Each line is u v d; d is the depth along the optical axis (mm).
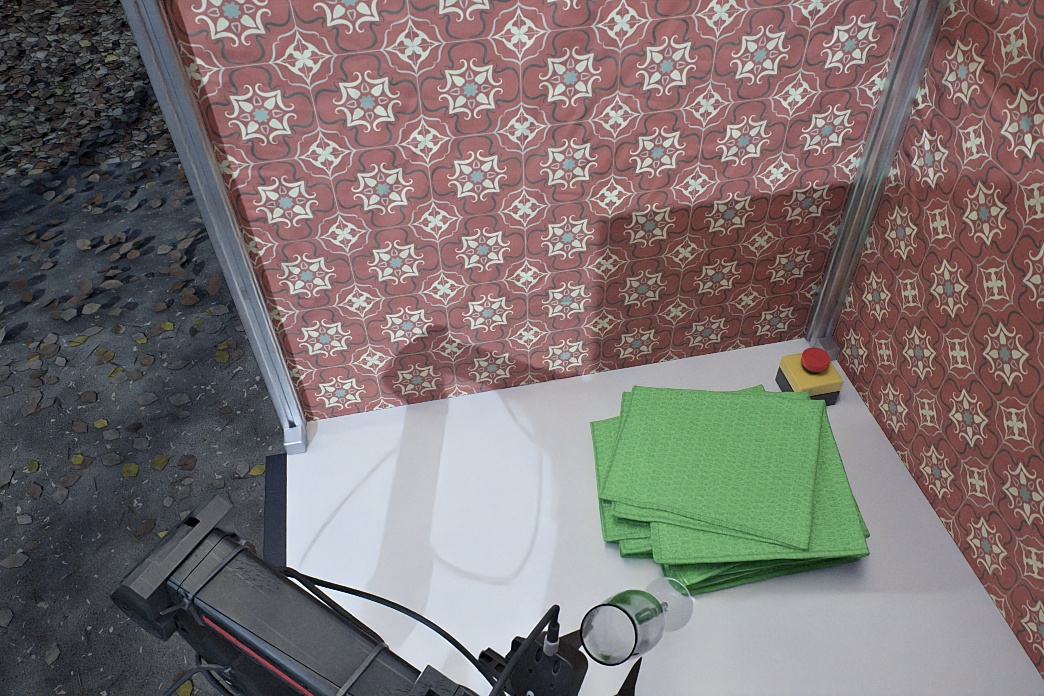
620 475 1031
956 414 999
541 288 1114
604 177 1004
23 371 2472
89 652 1842
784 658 941
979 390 950
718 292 1192
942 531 1054
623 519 1007
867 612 978
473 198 986
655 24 874
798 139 1024
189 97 800
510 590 1009
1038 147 803
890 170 1053
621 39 878
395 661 567
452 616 986
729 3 874
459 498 1106
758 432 1052
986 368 932
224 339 2552
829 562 1019
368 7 799
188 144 837
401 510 1094
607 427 1110
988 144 871
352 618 628
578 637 729
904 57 941
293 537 1068
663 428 1064
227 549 579
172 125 812
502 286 1097
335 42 817
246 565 577
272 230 959
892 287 1092
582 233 1060
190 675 677
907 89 974
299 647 555
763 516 969
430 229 1005
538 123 931
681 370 1263
